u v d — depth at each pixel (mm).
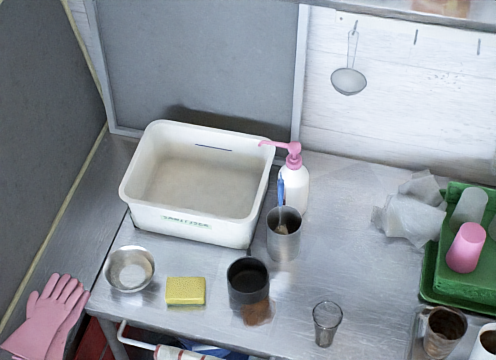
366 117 1803
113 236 1785
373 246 1743
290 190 1704
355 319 1625
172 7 1647
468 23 1209
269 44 1646
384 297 1657
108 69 1843
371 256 1726
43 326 1621
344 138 1889
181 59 1752
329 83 1743
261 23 1611
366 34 1591
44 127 1707
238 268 1683
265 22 1606
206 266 1723
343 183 1864
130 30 1730
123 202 1849
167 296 1641
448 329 1562
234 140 1795
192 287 1653
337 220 1793
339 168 1895
